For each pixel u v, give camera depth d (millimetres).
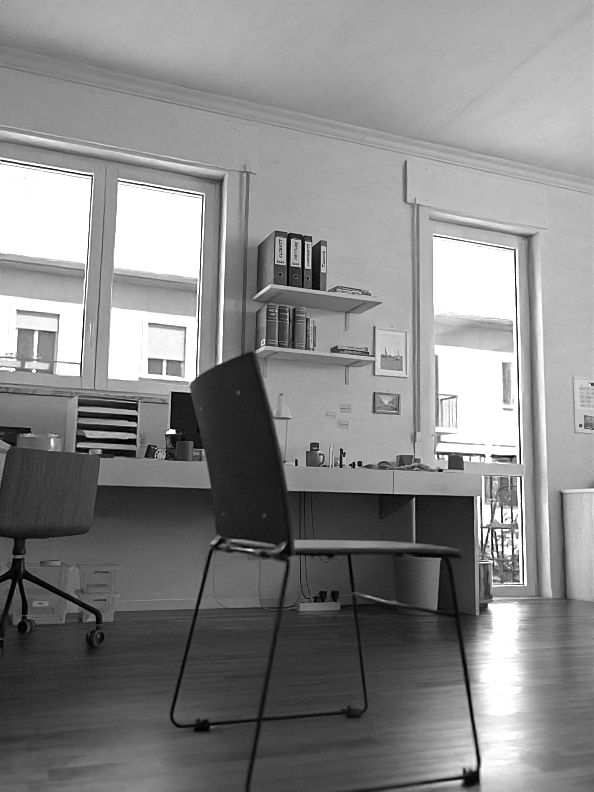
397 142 5178
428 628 3696
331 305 4742
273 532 1581
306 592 4548
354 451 4789
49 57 4316
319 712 2092
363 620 3938
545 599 5112
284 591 1477
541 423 5416
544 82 4493
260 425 1571
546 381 5429
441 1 3802
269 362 4652
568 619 4116
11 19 4000
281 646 3123
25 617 3338
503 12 3877
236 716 2036
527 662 2869
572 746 1820
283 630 3553
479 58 4269
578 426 5473
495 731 1936
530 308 5615
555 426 5407
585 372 5574
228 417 1700
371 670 2672
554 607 4660
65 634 3330
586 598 5048
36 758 1664
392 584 4767
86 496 3140
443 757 1720
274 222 4788
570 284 5630
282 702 2196
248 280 4671
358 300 4621
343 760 1687
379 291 5009
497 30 4021
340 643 3221
